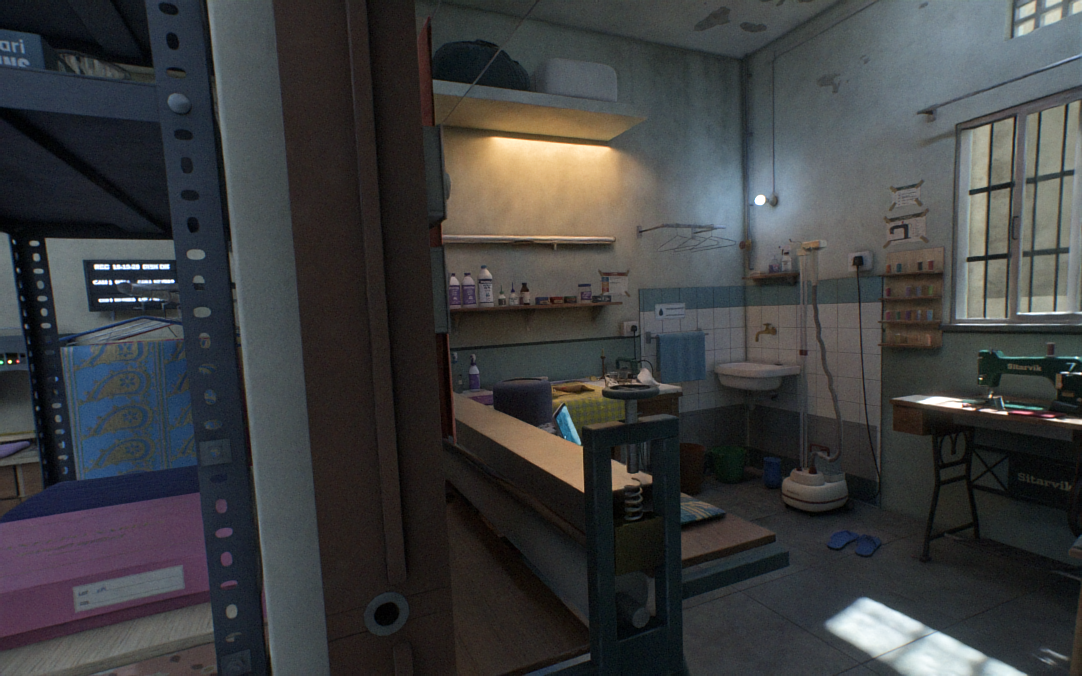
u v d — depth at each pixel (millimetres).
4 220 967
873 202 3156
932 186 2868
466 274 3102
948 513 2921
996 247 4118
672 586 840
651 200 3709
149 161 674
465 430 1378
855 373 3330
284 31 413
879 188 3118
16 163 619
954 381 2843
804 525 3077
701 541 959
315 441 440
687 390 3924
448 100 2744
